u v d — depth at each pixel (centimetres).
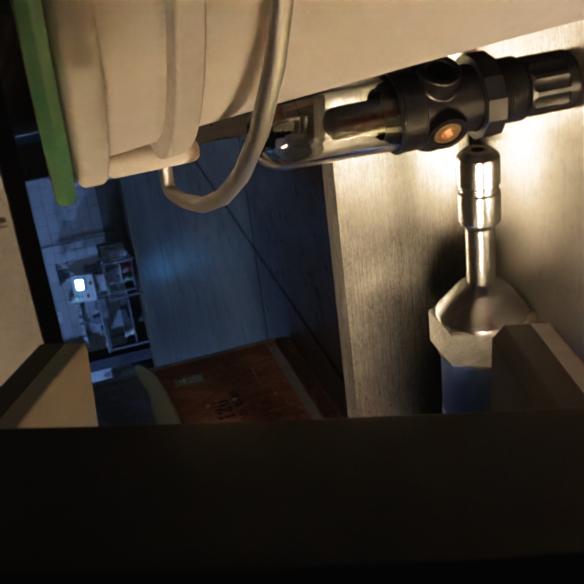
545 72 42.8
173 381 538.3
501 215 55.0
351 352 59.6
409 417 8.6
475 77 42.0
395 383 61.5
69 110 21.1
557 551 6.6
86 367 15.1
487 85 41.6
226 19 21.5
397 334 60.1
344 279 57.4
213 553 6.8
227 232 700.9
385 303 58.9
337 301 59.0
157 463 8.0
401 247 57.7
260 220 572.9
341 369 464.3
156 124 24.8
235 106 26.1
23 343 147.0
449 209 57.6
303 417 489.1
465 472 7.7
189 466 8.0
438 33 25.8
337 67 25.7
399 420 8.5
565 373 12.5
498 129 42.9
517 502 7.2
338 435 8.3
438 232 58.0
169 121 24.1
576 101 43.8
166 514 7.3
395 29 24.6
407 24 24.5
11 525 7.2
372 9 23.2
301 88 26.6
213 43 22.1
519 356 13.4
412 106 40.9
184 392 526.0
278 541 6.9
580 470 7.6
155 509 7.4
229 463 8.0
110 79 21.6
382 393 61.5
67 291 1953.1
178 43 20.6
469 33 26.7
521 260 53.8
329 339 474.0
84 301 1972.6
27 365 14.0
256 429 8.5
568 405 11.4
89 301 1975.8
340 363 463.5
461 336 52.3
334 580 6.6
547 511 7.1
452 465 7.8
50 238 1898.2
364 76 28.0
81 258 1933.8
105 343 1962.1
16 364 148.0
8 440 8.5
